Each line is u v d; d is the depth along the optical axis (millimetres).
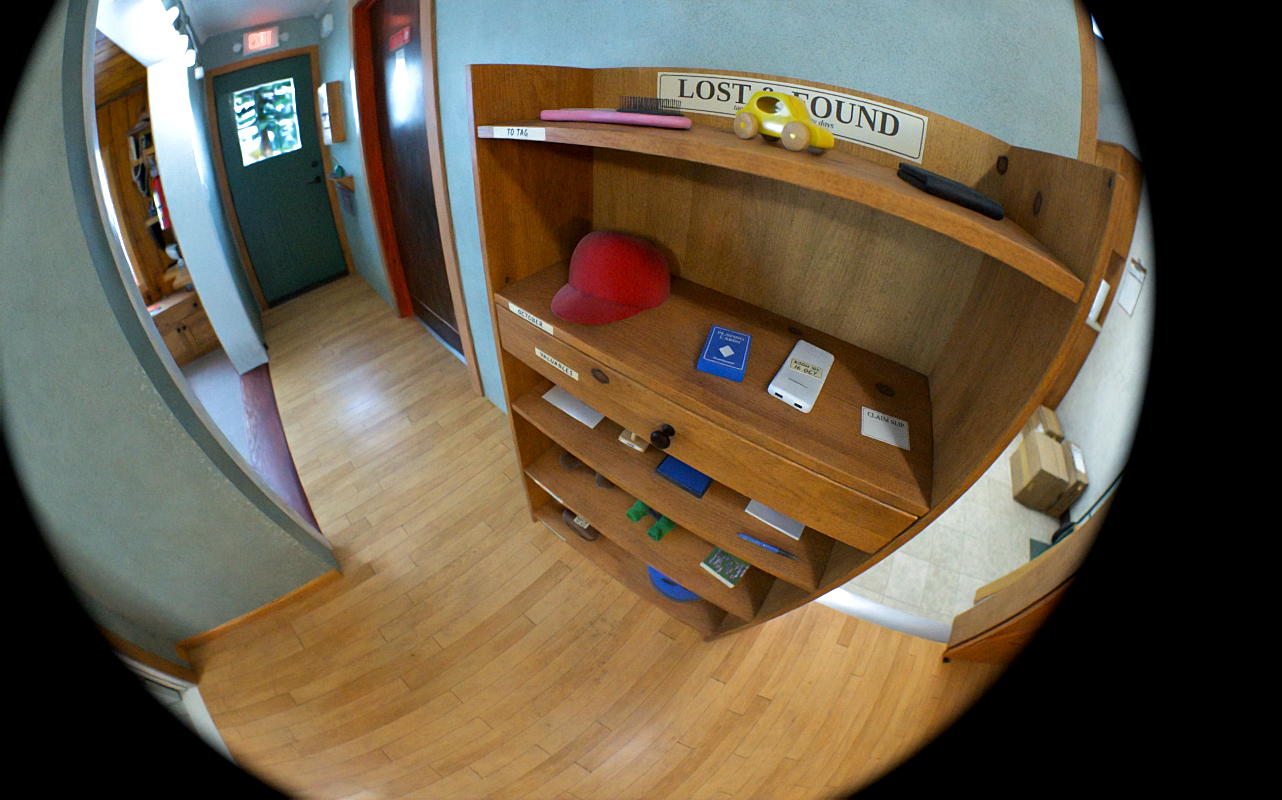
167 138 973
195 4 773
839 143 402
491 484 1307
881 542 256
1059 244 99
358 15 1397
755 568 622
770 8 386
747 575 610
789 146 308
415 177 1624
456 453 1436
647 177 668
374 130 1772
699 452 440
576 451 686
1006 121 187
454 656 665
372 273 2586
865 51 318
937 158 295
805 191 470
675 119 391
